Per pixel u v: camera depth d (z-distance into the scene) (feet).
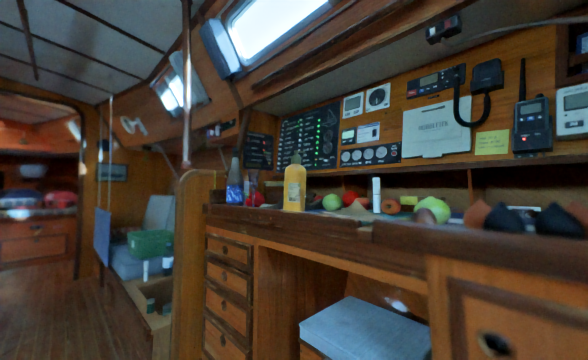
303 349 2.592
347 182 4.097
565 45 2.284
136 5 4.317
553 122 2.276
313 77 3.450
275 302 3.086
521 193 3.085
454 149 2.676
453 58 2.925
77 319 6.025
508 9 2.299
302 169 2.785
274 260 3.096
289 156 4.779
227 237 3.472
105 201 9.097
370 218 2.282
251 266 2.957
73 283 8.286
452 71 2.865
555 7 2.324
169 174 10.598
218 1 3.853
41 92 8.170
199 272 3.946
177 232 3.700
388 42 2.677
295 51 3.401
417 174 3.954
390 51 2.855
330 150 4.015
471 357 1.386
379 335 2.442
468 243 1.375
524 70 2.414
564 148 2.206
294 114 4.878
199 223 3.966
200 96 5.151
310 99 4.290
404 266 1.677
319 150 4.217
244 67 4.181
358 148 3.646
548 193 2.937
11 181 14.349
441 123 2.803
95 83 7.406
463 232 1.393
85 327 5.667
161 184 10.370
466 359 1.388
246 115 4.647
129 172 9.618
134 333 4.197
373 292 3.828
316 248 2.253
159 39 5.096
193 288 3.875
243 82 4.380
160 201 9.013
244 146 4.601
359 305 3.036
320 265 3.723
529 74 2.440
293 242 2.481
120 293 4.971
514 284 1.297
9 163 14.330
